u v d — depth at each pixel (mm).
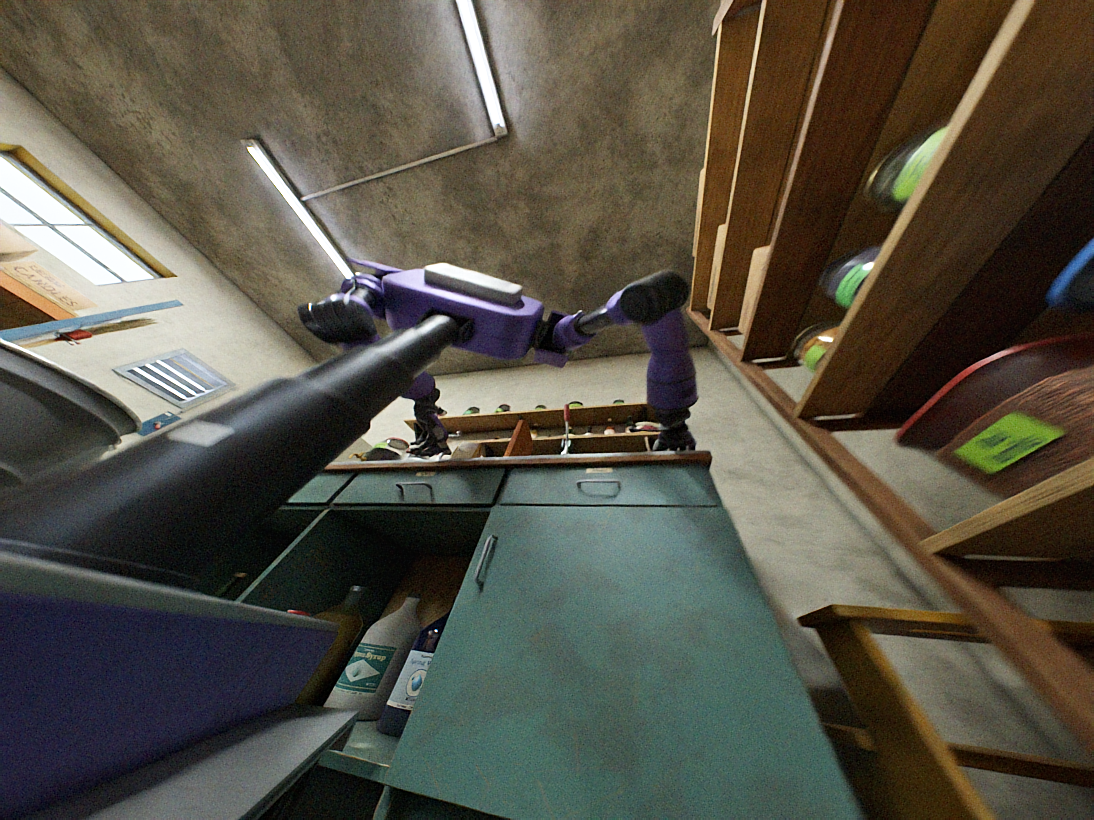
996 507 328
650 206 1891
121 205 2080
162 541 266
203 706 228
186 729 220
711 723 397
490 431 2072
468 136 1725
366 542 1061
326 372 481
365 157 1852
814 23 658
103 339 1950
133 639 154
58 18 1539
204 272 2470
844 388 610
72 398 869
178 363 2336
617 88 1521
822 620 552
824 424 666
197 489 294
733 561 567
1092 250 275
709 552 590
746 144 816
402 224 2128
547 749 404
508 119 1652
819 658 786
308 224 2128
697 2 1303
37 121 1799
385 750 485
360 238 2235
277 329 2960
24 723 124
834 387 611
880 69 498
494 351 989
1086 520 301
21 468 839
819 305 809
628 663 466
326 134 1785
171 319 2259
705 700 416
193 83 1674
